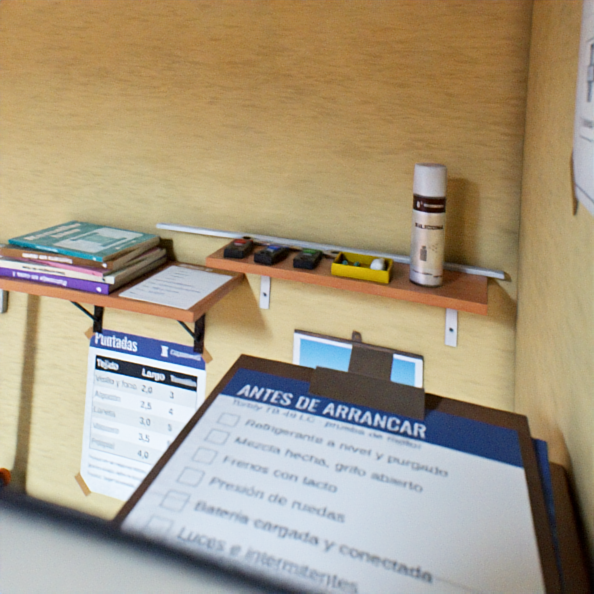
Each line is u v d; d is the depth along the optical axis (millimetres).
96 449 1455
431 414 460
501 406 1163
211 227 1350
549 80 706
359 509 361
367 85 1229
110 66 1427
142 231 1408
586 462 392
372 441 423
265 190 1306
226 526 344
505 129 1147
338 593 308
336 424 439
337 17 1246
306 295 1281
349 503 365
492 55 1151
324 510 359
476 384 1176
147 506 356
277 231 1299
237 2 1318
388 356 497
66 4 1462
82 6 1448
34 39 1494
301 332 1280
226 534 339
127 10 1408
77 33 1454
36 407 1509
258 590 100
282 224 1295
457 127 1174
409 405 461
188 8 1357
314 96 1266
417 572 323
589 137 401
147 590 101
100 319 1444
